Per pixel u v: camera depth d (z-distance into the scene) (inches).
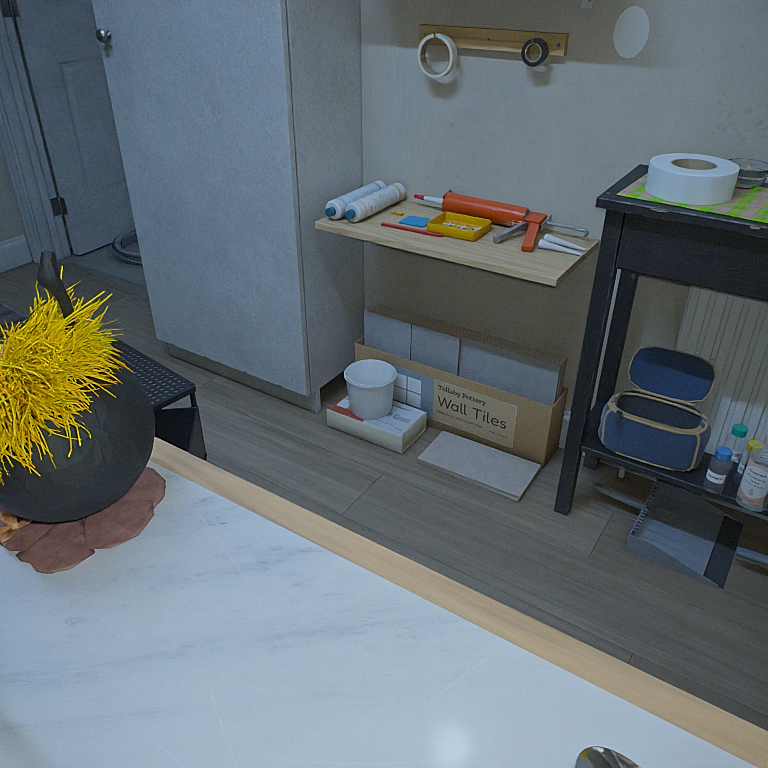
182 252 81.32
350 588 18.00
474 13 62.52
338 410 79.46
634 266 53.75
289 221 69.92
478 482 72.01
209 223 76.56
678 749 14.43
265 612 17.36
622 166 61.36
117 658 16.25
